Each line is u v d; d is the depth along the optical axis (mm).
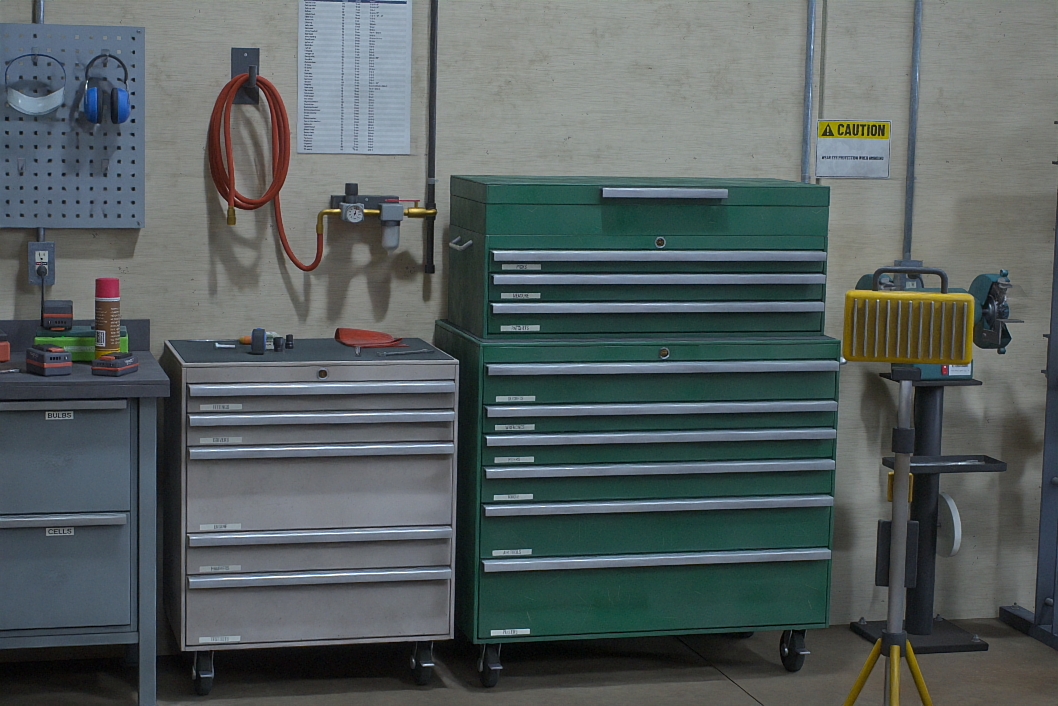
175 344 6072
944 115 6733
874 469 6827
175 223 6172
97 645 6271
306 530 5853
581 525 5986
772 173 6613
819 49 6600
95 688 5970
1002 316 6546
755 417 6076
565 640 6594
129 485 5655
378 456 5875
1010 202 6828
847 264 6714
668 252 5980
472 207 6014
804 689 6124
